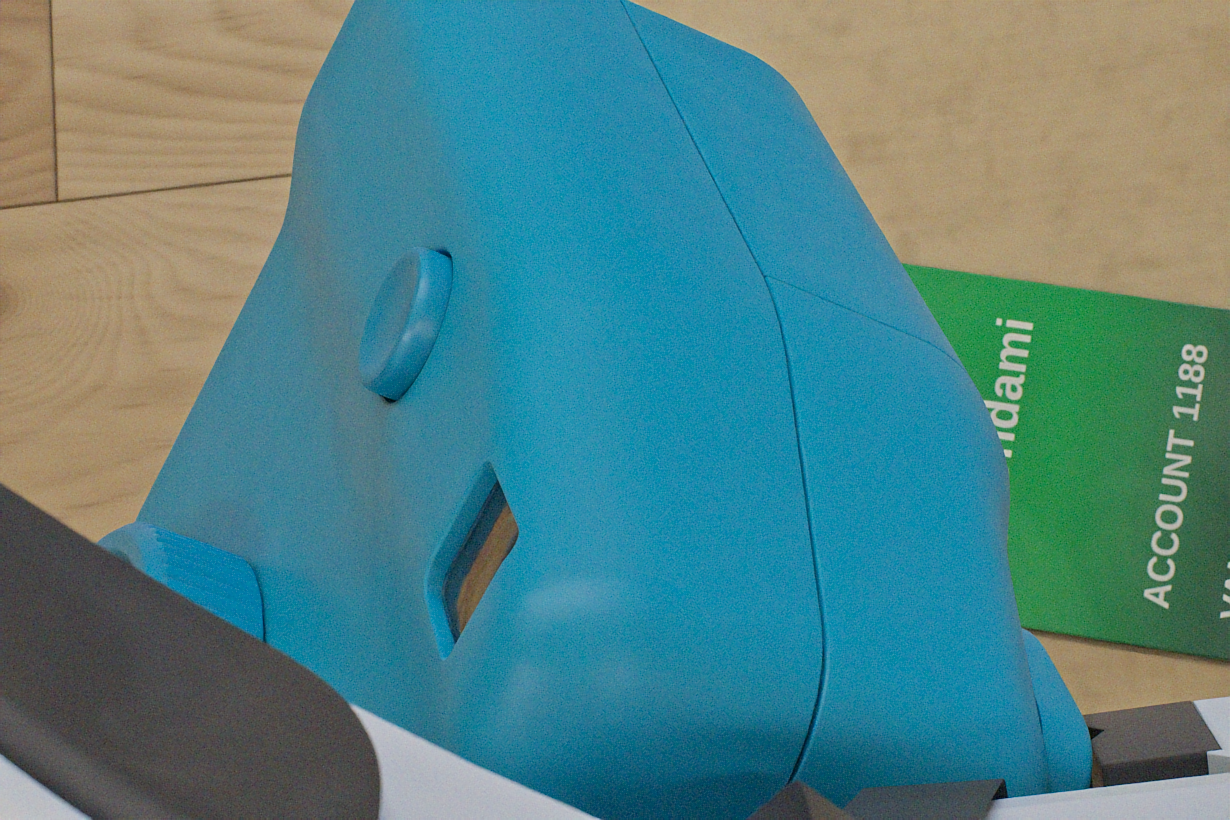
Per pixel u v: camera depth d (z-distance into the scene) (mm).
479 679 250
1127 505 528
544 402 264
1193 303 535
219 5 1399
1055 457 531
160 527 326
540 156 294
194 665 125
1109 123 544
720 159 314
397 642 277
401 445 284
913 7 553
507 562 253
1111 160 543
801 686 252
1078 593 525
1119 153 543
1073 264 539
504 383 268
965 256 542
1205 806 226
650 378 268
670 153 308
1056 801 230
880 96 551
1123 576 525
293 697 124
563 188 288
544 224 282
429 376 283
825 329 286
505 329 272
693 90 330
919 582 266
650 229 286
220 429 351
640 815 251
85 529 1354
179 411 1360
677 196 297
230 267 1372
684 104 324
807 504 267
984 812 230
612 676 247
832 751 253
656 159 304
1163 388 531
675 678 248
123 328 1372
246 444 340
